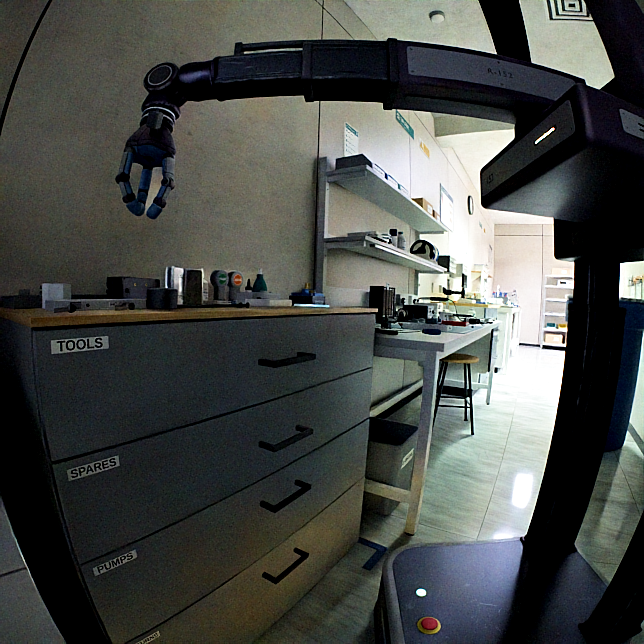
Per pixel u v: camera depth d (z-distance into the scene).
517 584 0.617
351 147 1.852
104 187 0.819
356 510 1.082
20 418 0.442
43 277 0.720
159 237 0.988
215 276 1.047
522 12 1.423
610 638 0.349
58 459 0.353
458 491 1.507
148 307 0.567
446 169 3.654
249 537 0.656
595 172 0.350
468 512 1.326
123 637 0.402
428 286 3.231
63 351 0.357
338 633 0.750
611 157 0.297
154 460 0.472
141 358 0.448
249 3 1.093
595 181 0.378
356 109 1.881
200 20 0.936
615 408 1.699
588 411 0.654
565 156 0.336
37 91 0.596
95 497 0.393
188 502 0.526
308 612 0.828
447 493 1.496
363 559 1.070
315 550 0.886
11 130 0.575
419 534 1.201
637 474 1.406
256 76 0.477
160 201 0.504
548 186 0.439
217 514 0.581
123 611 0.411
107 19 0.674
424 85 0.450
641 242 0.426
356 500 1.072
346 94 0.510
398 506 1.406
